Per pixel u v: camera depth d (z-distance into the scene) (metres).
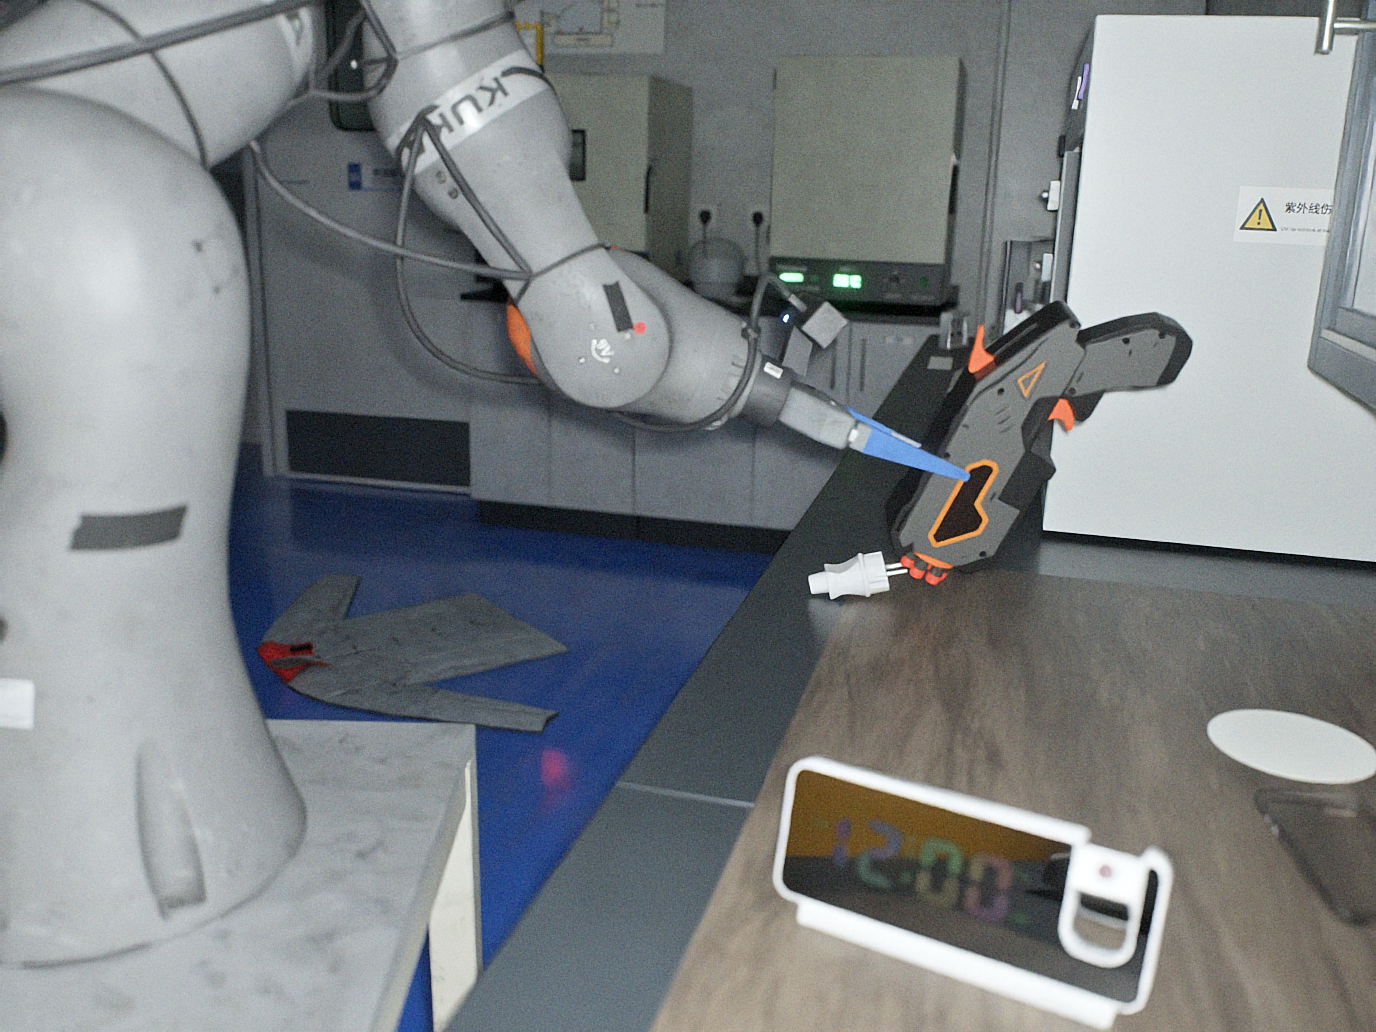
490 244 0.885
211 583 0.670
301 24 0.746
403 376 4.709
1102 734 0.838
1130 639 1.022
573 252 0.874
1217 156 1.178
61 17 0.652
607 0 4.292
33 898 0.610
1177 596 1.136
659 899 0.632
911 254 3.705
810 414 0.947
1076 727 0.849
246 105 0.724
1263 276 1.195
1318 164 1.155
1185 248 1.208
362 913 0.668
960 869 0.564
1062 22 3.689
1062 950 0.540
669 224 4.143
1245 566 1.239
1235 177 1.178
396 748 0.866
